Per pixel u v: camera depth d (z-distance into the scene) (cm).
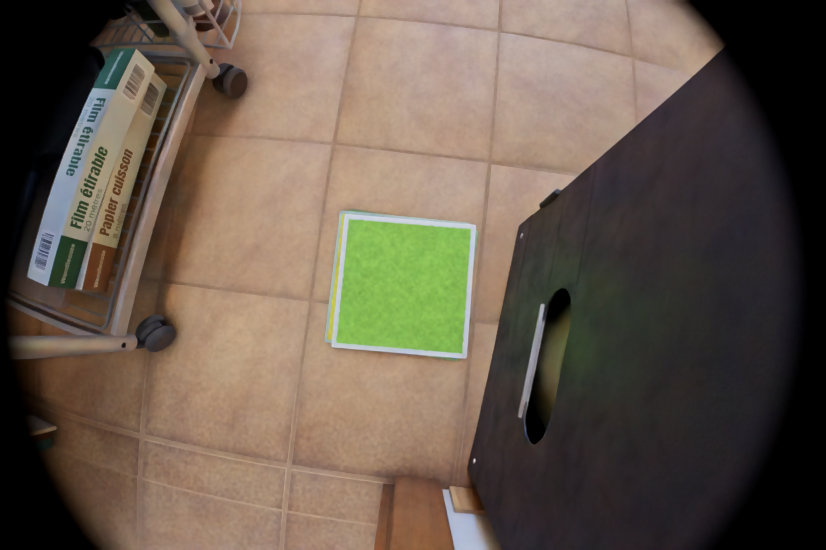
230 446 53.0
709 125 16.6
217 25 43.2
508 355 44.7
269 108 57.6
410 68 58.2
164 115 57.7
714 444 12.8
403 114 57.5
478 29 59.0
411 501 44.8
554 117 57.5
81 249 38.6
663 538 13.8
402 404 53.6
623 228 24.2
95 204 39.1
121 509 52.0
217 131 57.3
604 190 28.2
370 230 55.2
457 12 59.3
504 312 51.3
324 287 55.1
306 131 57.3
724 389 13.1
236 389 53.8
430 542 35.9
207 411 53.5
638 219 22.5
